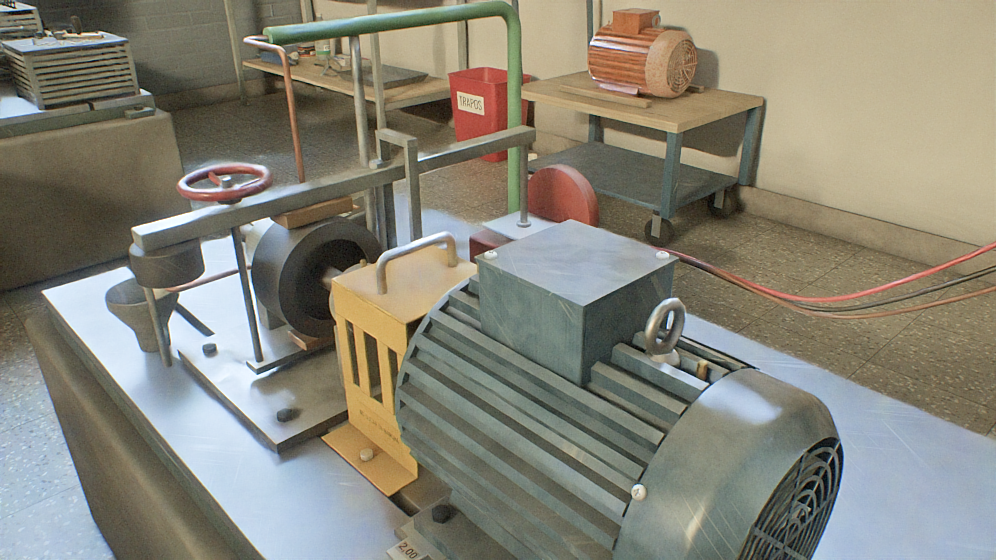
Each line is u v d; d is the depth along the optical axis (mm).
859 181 2424
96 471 1127
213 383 902
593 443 511
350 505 733
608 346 552
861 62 2303
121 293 995
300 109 4289
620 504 487
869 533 691
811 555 585
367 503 736
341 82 3740
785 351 1901
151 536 930
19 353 1945
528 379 573
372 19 1043
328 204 877
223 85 4439
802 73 2449
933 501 727
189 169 3317
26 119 2200
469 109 3316
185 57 4246
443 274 768
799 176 2571
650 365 535
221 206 816
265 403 864
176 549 826
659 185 2595
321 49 4262
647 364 536
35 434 1640
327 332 923
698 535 454
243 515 723
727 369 545
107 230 2404
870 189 2406
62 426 1273
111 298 978
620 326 555
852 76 2336
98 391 1019
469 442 585
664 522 467
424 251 820
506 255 585
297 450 809
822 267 2335
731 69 2630
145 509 897
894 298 562
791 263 2364
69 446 1292
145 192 2447
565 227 634
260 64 4211
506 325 584
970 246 2234
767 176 2659
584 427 529
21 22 2503
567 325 531
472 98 3272
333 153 3504
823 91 2417
